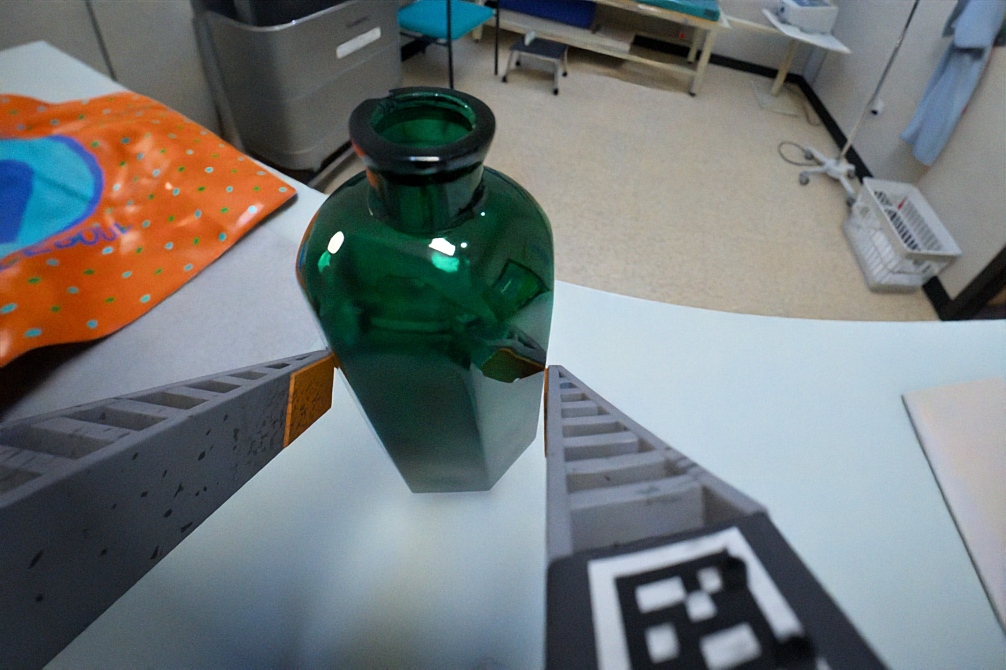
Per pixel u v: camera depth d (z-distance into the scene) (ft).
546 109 6.617
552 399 0.215
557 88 7.154
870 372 0.656
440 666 0.191
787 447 0.502
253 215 0.615
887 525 0.372
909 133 4.977
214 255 0.516
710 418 0.548
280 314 0.494
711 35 7.867
